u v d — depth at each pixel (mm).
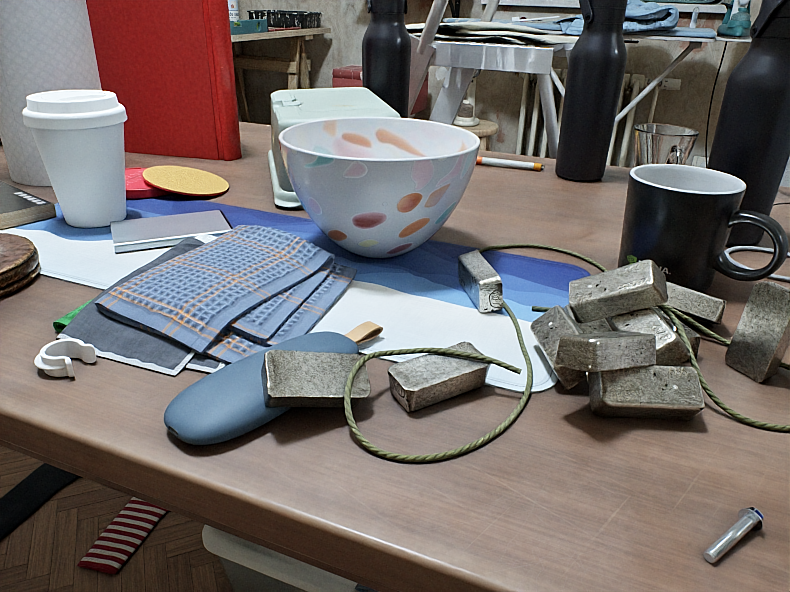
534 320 440
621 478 327
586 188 820
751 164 598
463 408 379
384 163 478
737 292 541
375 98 792
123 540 1198
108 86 882
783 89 564
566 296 520
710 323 487
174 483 326
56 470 1365
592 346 344
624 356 356
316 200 519
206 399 347
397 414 371
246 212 689
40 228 627
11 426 367
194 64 841
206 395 350
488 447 347
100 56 865
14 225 627
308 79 3158
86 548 1191
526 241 638
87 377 397
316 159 491
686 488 322
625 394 363
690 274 524
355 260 576
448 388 378
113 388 387
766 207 619
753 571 276
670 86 2654
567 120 826
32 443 366
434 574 277
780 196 813
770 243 653
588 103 799
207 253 504
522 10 2855
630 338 360
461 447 340
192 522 1256
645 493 318
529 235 654
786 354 448
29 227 628
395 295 512
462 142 592
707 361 436
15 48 690
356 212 508
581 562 278
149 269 477
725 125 606
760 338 411
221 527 431
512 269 568
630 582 269
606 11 759
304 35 2977
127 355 415
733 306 516
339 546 295
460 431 359
